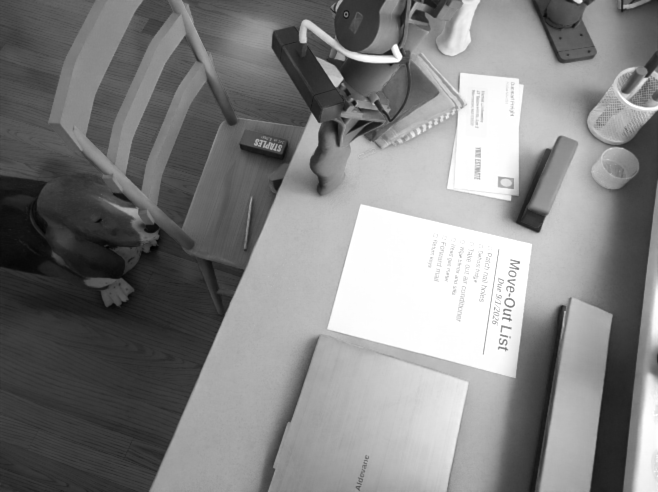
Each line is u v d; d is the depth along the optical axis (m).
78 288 1.591
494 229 0.857
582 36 0.999
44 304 1.572
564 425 0.679
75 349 1.520
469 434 0.736
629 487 0.640
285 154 1.249
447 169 0.900
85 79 0.806
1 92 1.866
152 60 0.963
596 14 1.034
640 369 0.695
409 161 0.905
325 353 0.759
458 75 0.977
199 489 0.708
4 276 1.605
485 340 0.785
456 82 0.971
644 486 0.632
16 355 1.514
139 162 1.761
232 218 1.184
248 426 0.738
